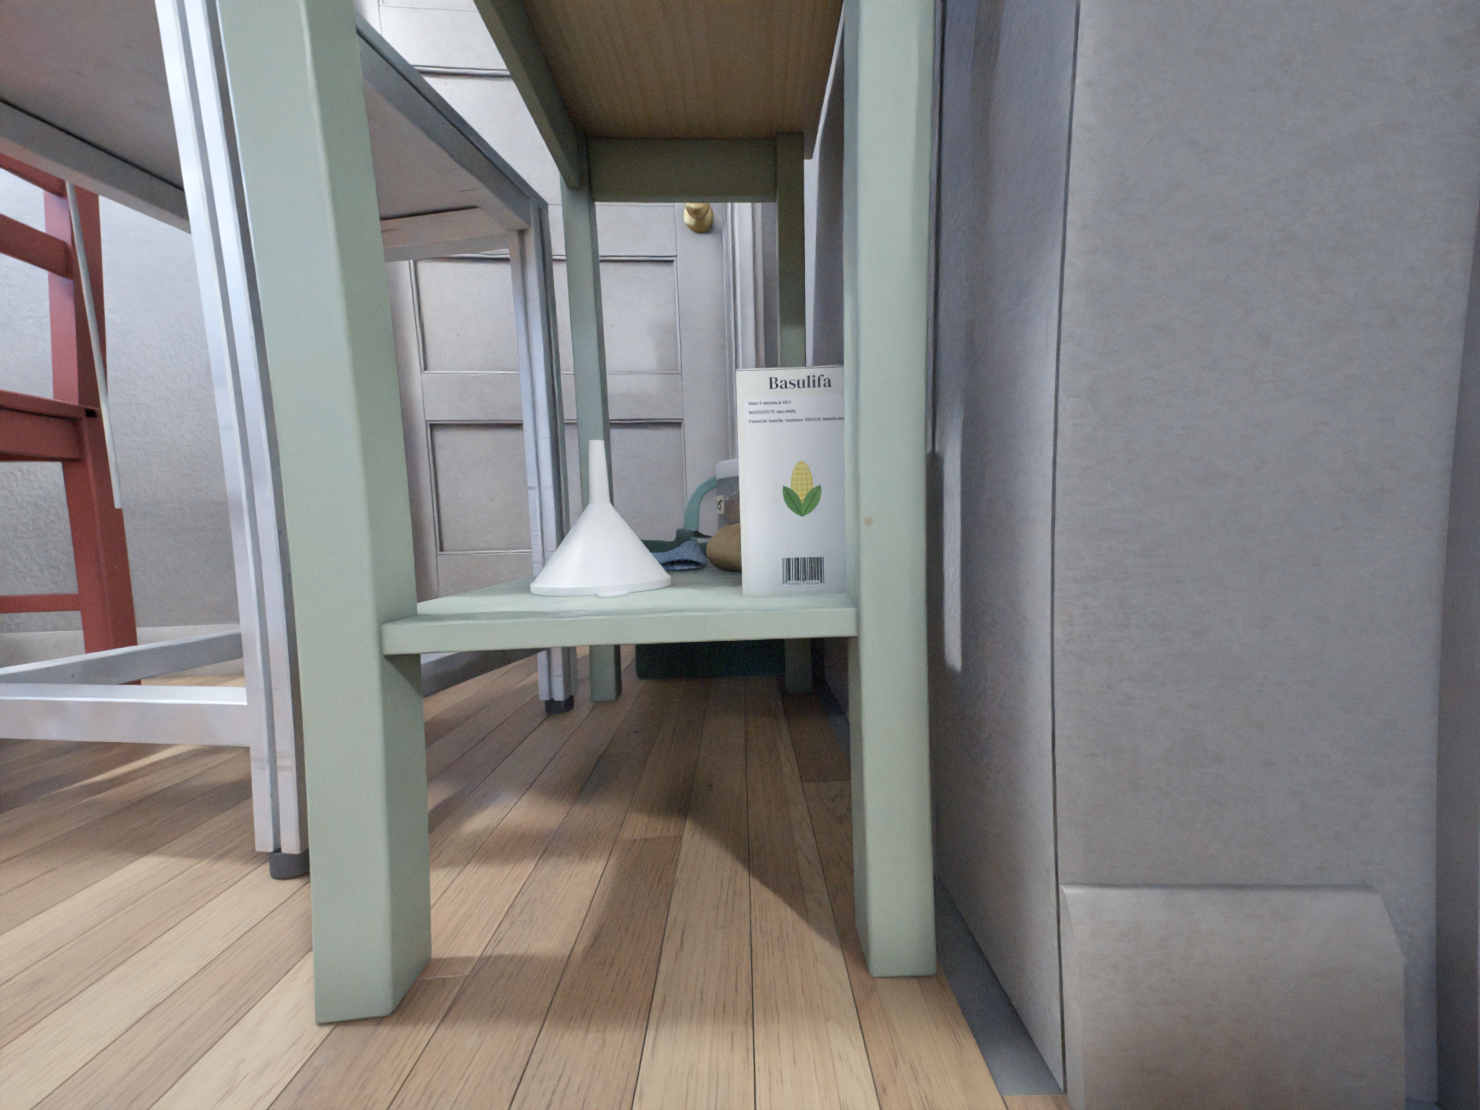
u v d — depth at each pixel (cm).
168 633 110.2
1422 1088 26.7
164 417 108.3
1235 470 24.5
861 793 32.2
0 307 106.1
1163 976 24.6
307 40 27.9
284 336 28.6
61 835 53.2
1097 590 24.6
